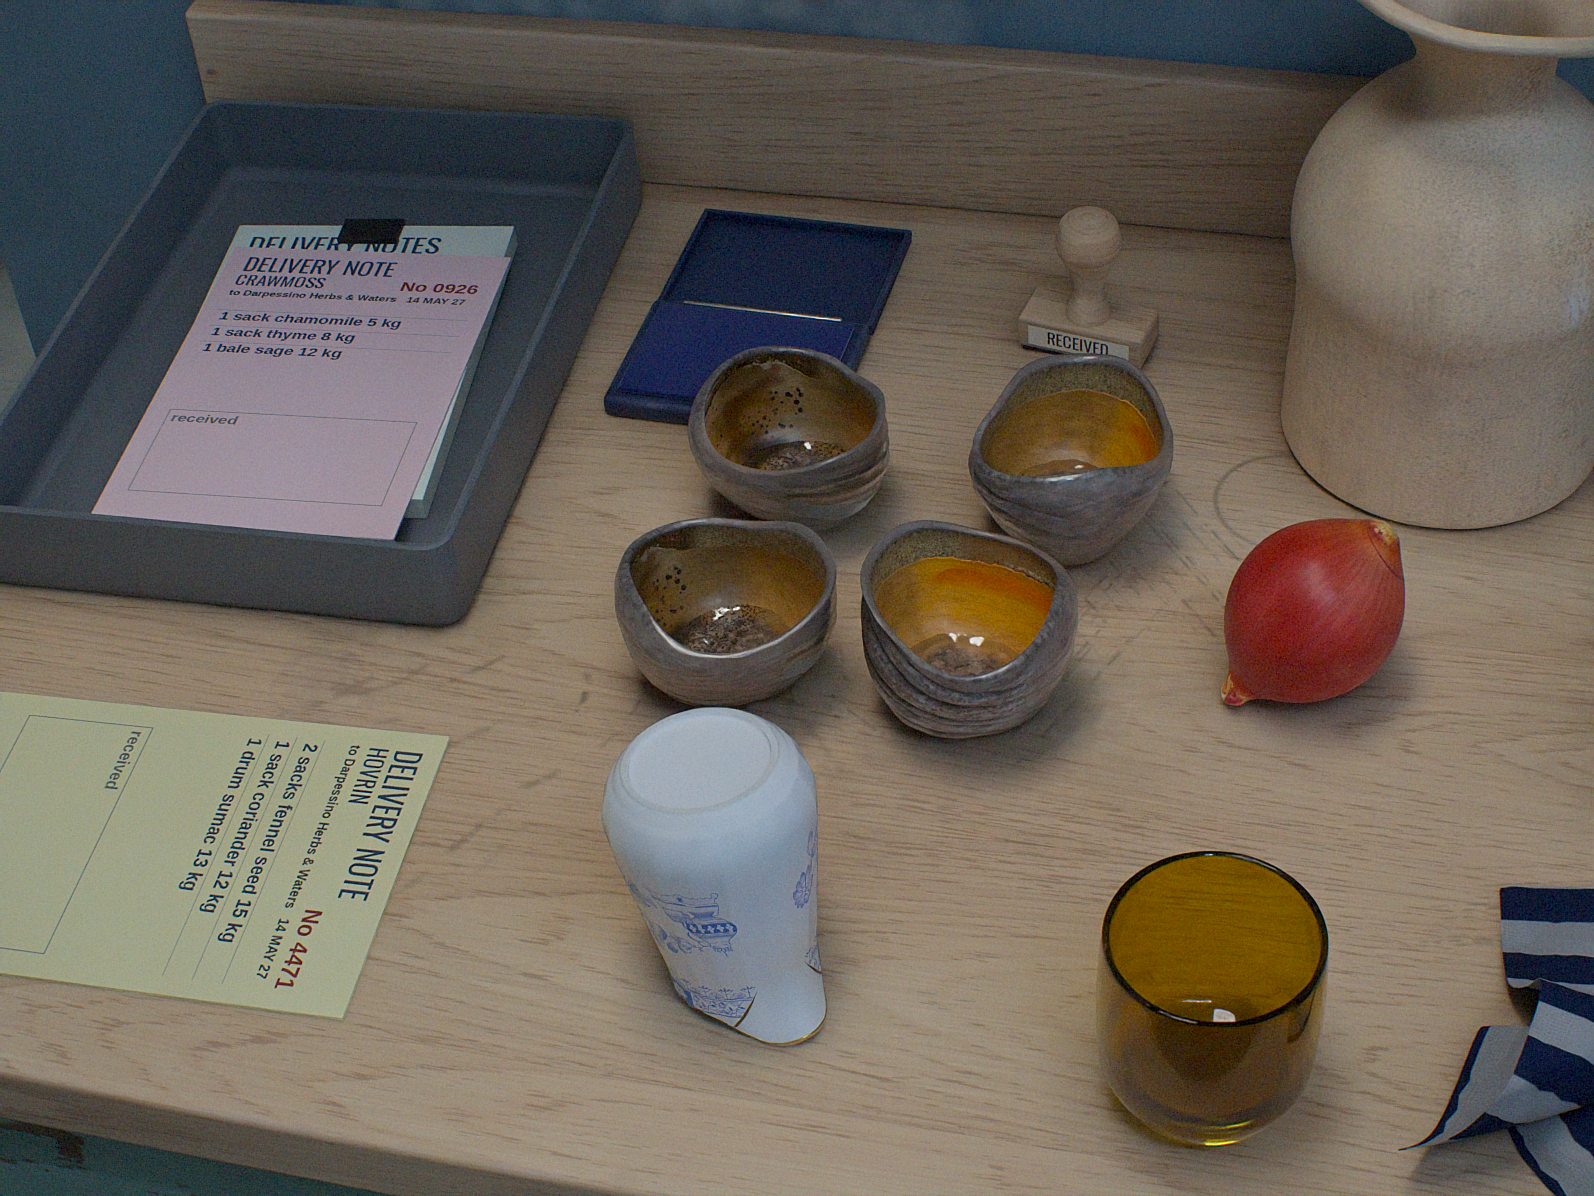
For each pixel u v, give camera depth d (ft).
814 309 4.170
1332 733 3.431
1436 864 3.255
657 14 4.312
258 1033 3.203
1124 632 3.598
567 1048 3.153
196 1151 3.192
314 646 3.700
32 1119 3.248
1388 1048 3.057
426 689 3.620
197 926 3.329
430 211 4.443
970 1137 3.015
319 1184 3.371
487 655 3.660
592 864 3.365
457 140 4.429
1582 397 3.587
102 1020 3.234
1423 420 3.564
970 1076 3.078
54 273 5.082
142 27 4.596
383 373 4.052
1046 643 3.312
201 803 3.487
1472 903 3.205
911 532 3.481
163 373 4.172
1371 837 3.296
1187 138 4.134
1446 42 3.158
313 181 4.538
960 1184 2.969
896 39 4.231
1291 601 3.320
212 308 4.215
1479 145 3.369
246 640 3.720
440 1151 3.057
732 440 3.836
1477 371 3.473
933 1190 2.966
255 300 4.221
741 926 3.011
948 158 4.279
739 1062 3.119
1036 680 3.323
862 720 3.515
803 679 3.579
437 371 4.045
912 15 4.191
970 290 4.187
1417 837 3.290
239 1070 3.163
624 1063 3.131
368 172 4.517
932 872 3.312
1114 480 3.527
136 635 3.745
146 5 4.558
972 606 3.541
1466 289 3.388
